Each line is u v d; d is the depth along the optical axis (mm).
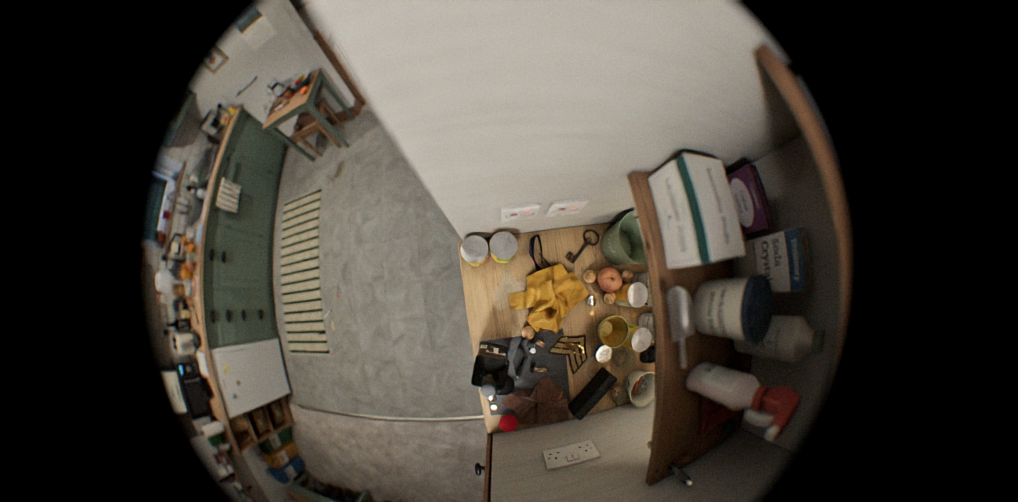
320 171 1754
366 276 1642
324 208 1709
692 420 300
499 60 137
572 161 319
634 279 715
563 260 740
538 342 690
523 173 345
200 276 738
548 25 105
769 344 214
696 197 248
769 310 199
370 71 121
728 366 306
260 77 825
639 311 720
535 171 343
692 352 318
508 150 276
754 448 189
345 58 100
